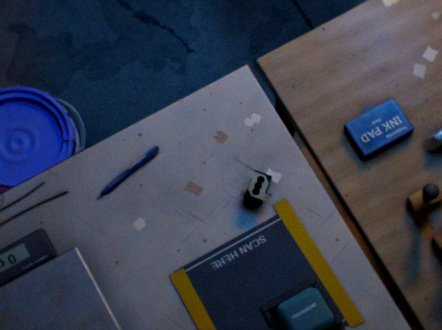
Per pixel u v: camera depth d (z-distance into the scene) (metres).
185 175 1.795
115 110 2.782
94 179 1.794
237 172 1.795
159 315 1.724
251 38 2.840
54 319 1.674
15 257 1.718
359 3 2.867
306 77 1.846
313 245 1.754
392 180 1.789
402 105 1.828
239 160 1.802
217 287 1.735
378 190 1.784
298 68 1.851
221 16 2.860
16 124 2.520
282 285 1.735
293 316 1.339
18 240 1.728
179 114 1.827
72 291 1.687
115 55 2.828
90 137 2.760
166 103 2.786
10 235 1.766
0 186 2.454
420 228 1.763
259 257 1.749
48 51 2.834
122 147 1.810
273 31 2.845
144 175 1.795
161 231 1.766
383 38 1.866
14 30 2.853
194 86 2.800
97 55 2.829
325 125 1.819
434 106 1.827
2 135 2.512
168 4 2.872
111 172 1.797
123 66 2.819
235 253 1.752
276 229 1.763
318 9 2.863
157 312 1.726
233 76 1.847
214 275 1.741
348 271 1.743
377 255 1.756
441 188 1.784
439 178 1.789
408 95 1.834
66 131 2.493
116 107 2.784
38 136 2.512
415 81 1.841
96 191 1.788
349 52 1.859
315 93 1.837
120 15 2.863
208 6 2.869
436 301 1.727
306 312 1.340
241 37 2.841
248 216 1.772
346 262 1.747
